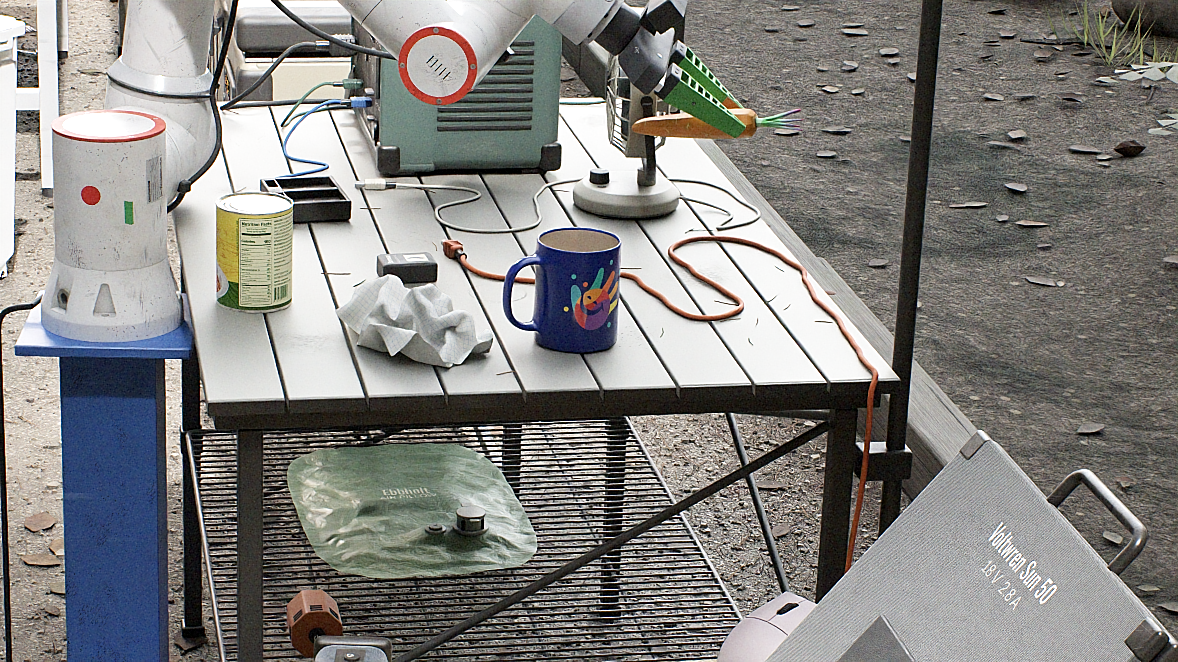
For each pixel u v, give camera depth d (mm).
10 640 2973
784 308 2719
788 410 2558
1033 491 1966
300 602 2883
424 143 3096
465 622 2576
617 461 3433
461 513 3164
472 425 3533
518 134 3114
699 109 2760
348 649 2381
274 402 2421
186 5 2834
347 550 3128
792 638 2096
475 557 3122
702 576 3835
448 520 3208
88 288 2775
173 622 3625
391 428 3512
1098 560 1853
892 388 2537
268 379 2468
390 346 2513
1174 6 6966
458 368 2517
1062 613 1842
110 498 2864
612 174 3059
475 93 3088
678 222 2987
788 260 2854
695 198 3077
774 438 4353
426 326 2557
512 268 2553
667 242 2915
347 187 3062
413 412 2483
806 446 4325
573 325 2556
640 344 2596
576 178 3122
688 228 2967
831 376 2535
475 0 2738
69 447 2842
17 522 3917
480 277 2774
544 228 2945
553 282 2549
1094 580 1838
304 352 2541
